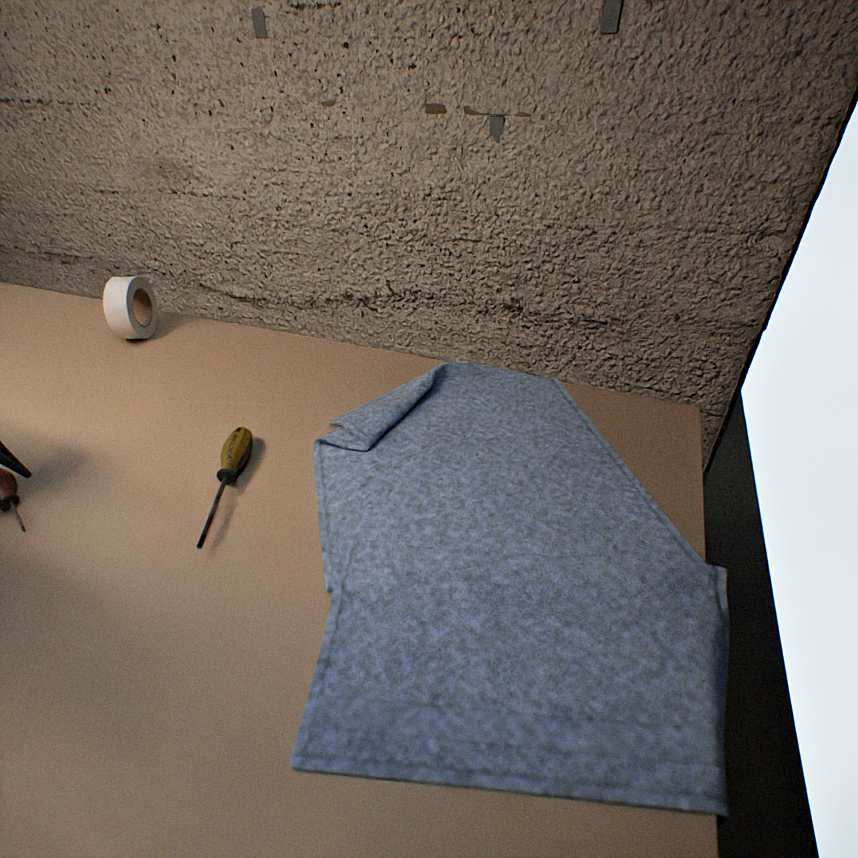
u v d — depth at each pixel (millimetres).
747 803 1093
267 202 1329
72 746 461
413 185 1171
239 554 630
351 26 1051
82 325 1137
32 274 1818
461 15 975
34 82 1382
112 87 1310
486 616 554
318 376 953
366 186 1212
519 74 994
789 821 1069
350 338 1475
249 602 576
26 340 1083
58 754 456
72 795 432
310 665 517
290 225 1343
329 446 785
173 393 915
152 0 1159
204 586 593
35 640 542
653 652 519
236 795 429
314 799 426
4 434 826
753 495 1811
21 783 440
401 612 558
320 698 487
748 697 1264
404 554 609
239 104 1216
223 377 955
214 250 1473
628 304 1147
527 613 556
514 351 1316
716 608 561
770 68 863
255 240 1406
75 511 689
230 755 453
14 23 1309
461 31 988
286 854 398
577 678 499
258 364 991
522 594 566
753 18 840
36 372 979
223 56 1171
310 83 1136
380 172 1185
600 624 544
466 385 915
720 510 1757
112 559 625
